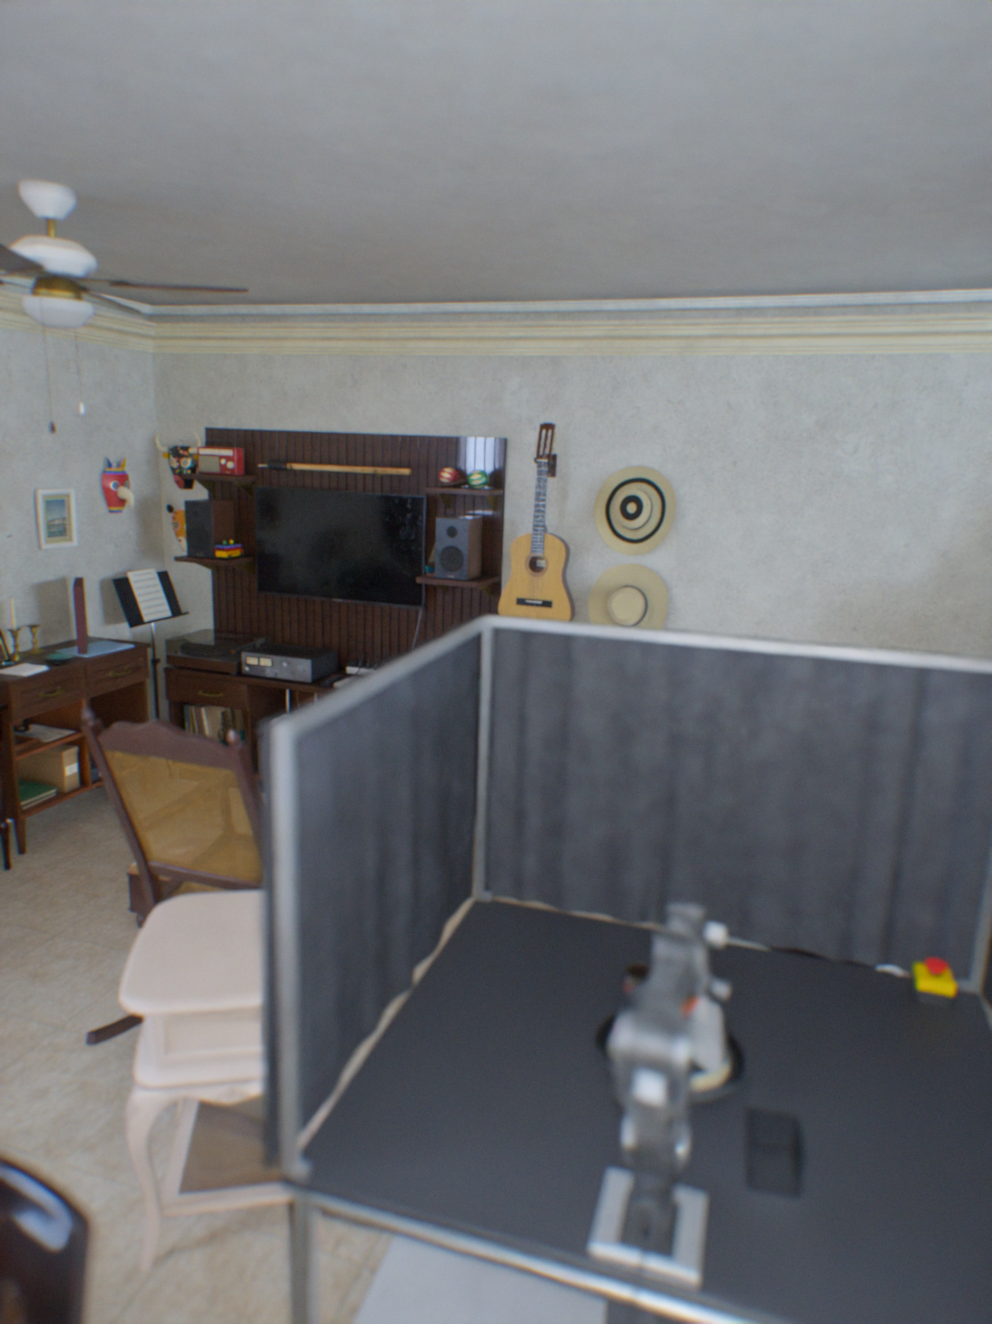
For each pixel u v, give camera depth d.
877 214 2.527
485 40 1.529
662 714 2.048
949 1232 1.348
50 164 2.352
